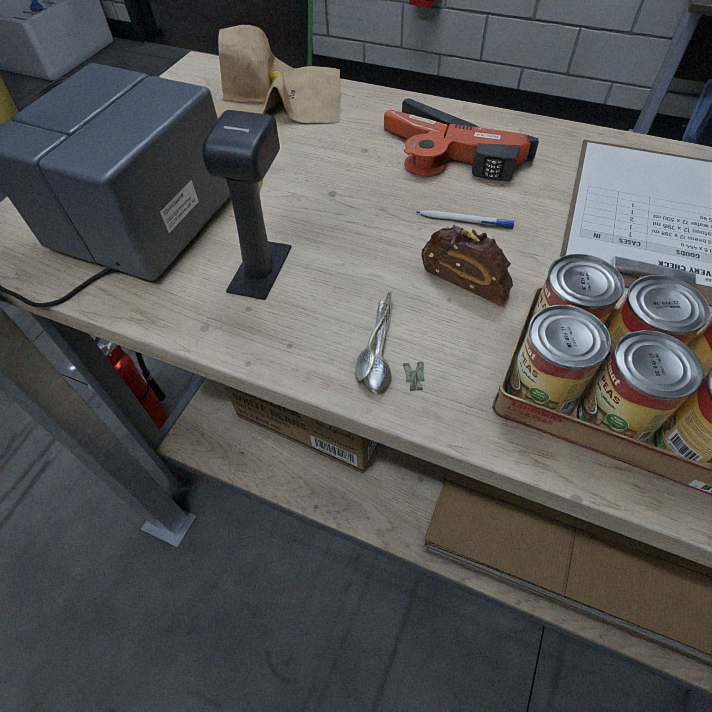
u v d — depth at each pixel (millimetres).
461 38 2418
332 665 1208
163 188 646
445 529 1035
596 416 517
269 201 795
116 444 1037
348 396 587
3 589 1331
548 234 731
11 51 2845
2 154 599
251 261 672
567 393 503
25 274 720
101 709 1173
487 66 2466
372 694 1172
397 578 1314
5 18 2695
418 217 762
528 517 1043
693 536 485
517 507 1056
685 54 1978
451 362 609
